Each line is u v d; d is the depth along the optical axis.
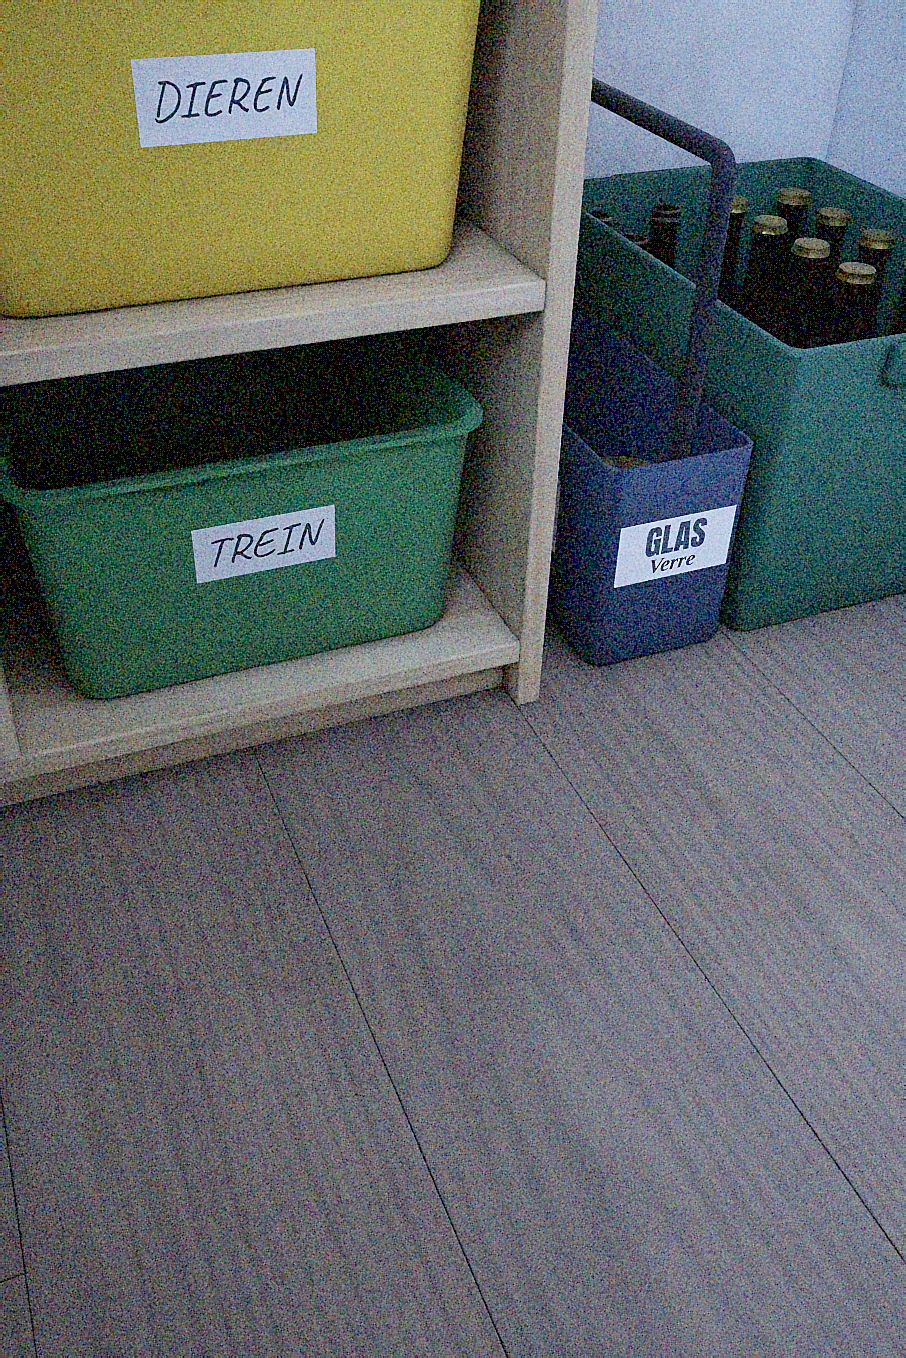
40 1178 0.597
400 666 0.829
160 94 0.584
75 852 0.767
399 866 0.764
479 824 0.794
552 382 0.735
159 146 0.600
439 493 0.784
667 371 0.968
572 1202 0.594
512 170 0.704
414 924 0.728
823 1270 0.570
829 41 1.160
